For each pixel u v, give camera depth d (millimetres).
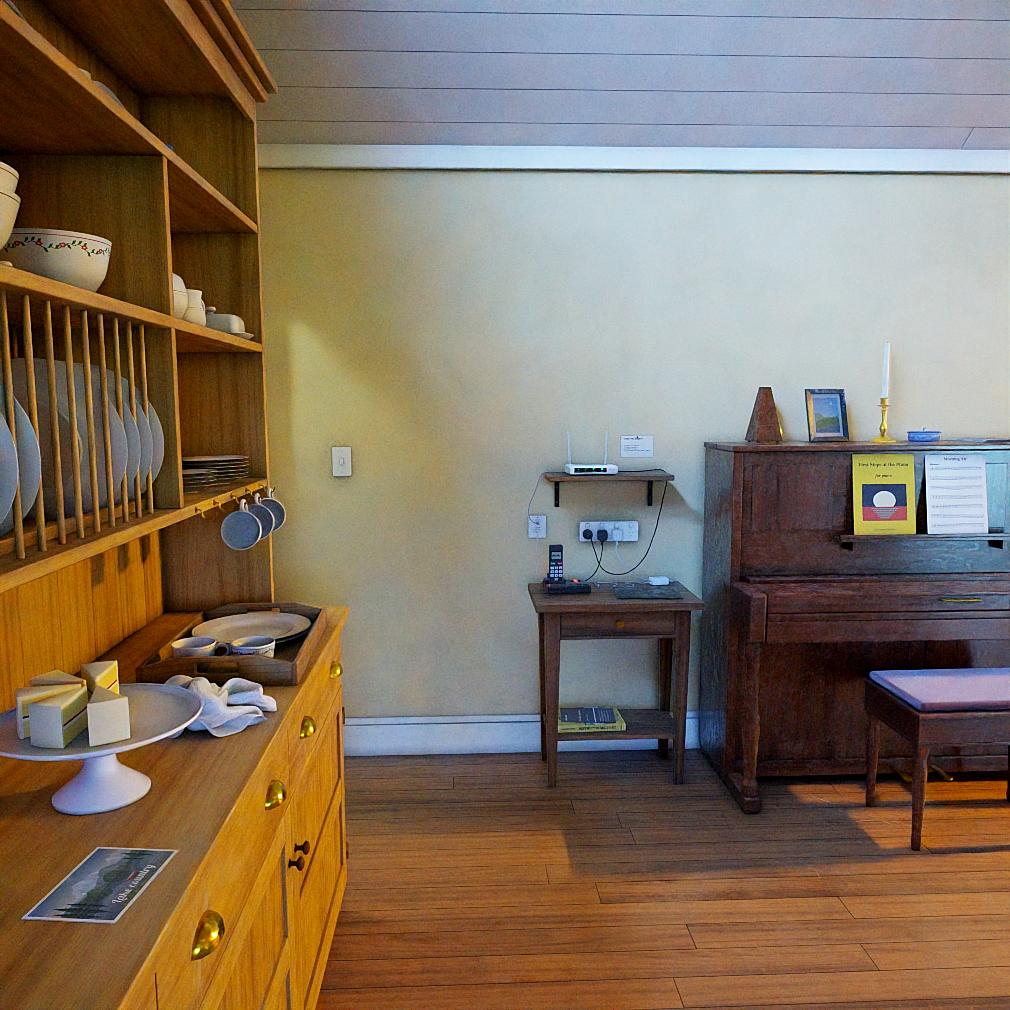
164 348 1514
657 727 3237
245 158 2125
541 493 3390
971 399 3420
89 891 951
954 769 3197
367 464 3346
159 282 1500
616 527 3381
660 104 3059
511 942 2259
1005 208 3336
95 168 1473
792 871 2596
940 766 3193
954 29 2839
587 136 3170
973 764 3198
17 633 1504
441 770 3328
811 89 3023
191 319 1893
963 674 2918
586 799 3077
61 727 1081
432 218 3246
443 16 2750
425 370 3312
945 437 3434
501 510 3391
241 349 2070
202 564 2241
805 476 3047
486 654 3458
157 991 928
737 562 3057
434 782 3222
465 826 2884
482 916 2375
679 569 3451
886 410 3289
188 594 2249
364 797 3102
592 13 2755
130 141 1400
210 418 2197
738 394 3377
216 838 1073
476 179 3236
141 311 1363
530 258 3279
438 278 3273
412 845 2761
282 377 3292
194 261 2149
